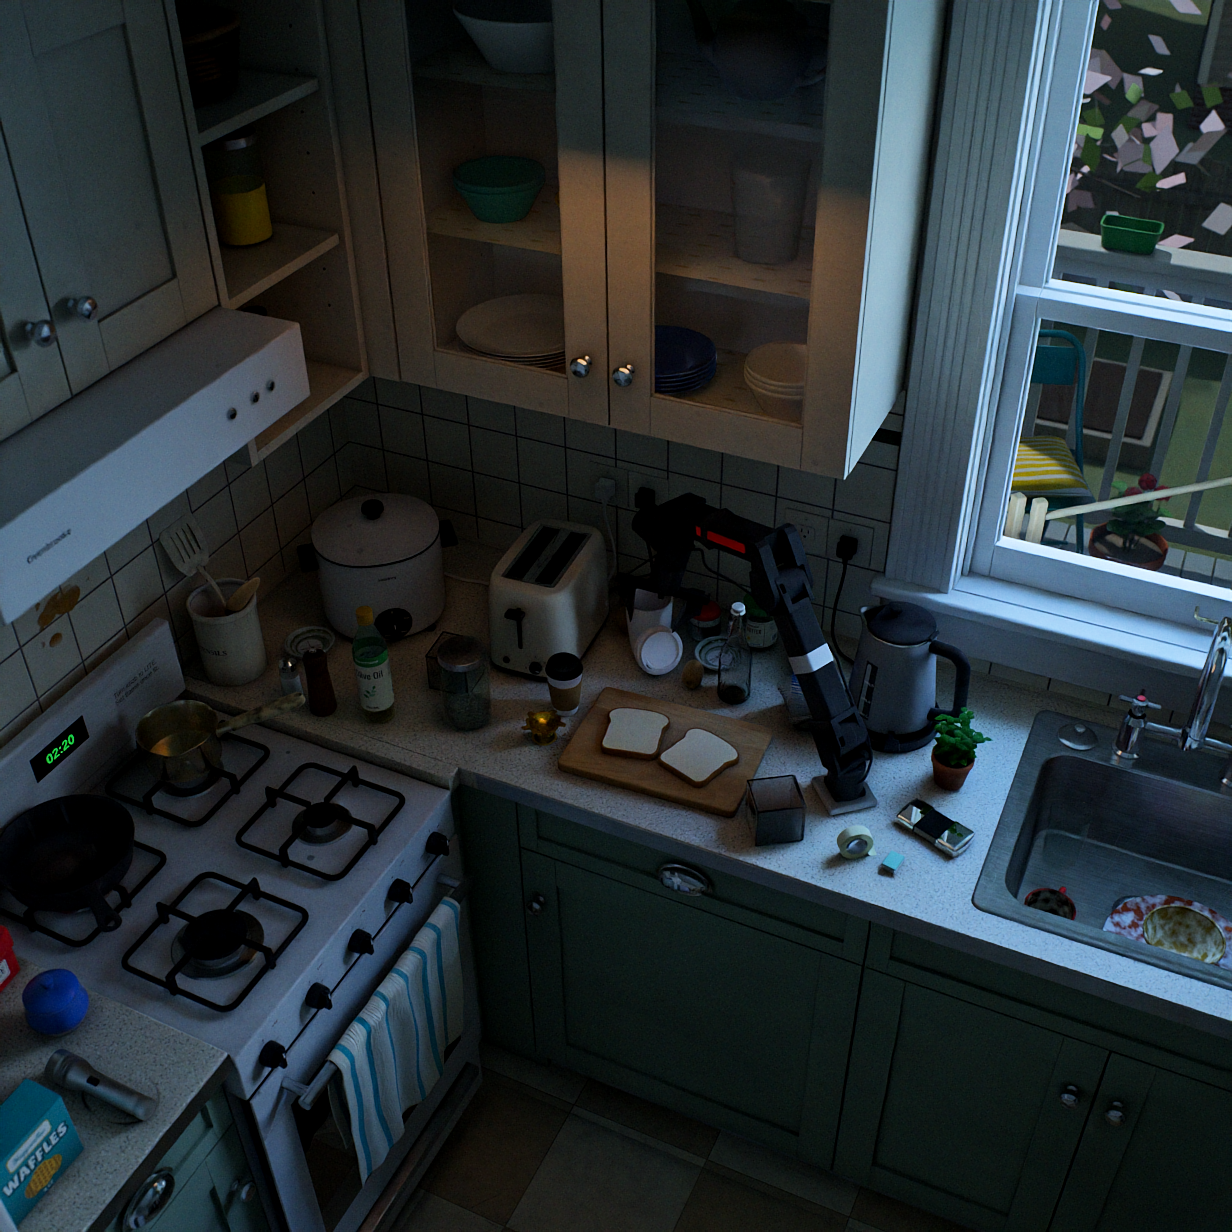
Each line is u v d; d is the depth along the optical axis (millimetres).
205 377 1805
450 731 2465
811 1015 2415
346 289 2271
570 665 2440
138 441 1696
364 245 2229
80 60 1643
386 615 2614
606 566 2645
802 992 2391
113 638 2422
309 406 2261
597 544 2587
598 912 2516
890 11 1689
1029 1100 2291
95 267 1754
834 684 2239
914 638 2301
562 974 2671
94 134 1694
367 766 2429
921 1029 2309
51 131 1632
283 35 2048
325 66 2054
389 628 2617
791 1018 2444
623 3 1820
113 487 1676
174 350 1870
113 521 1691
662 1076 2725
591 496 2728
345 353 2350
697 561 2711
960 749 2266
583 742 2411
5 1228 1489
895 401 2279
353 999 2229
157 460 1736
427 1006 2340
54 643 2289
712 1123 2728
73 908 2120
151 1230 1925
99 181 1722
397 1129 2337
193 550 2562
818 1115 2559
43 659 2277
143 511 1736
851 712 2245
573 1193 2737
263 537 2751
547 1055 2852
